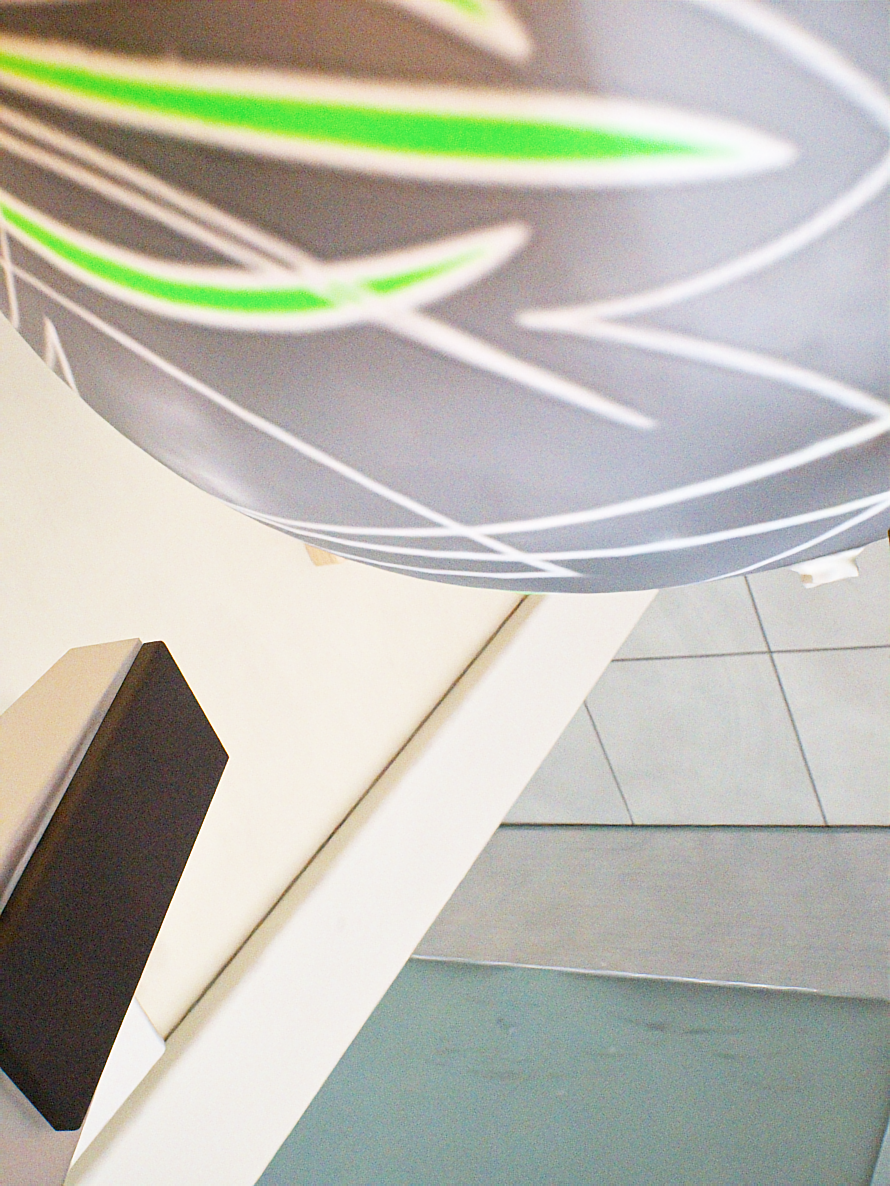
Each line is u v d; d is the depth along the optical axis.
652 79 0.137
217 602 0.480
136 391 0.206
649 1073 1.494
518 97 0.141
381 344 0.166
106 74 0.160
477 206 0.149
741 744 1.750
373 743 0.545
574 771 1.939
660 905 1.744
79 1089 0.078
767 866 1.723
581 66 0.138
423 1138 1.552
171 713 0.095
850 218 0.146
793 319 0.155
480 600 0.616
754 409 0.166
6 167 0.185
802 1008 1.484
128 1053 0.385
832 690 1.629
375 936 0.512
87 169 0.172
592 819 1.977
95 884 0.083
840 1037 1.425
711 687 1.722
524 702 0.610
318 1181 1.561
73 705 0.090
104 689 0.091
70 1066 0.078
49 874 0.079
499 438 0.174
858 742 1.653
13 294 0.215
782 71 0.136
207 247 0.167
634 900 1.776
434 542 0.206
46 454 0.424
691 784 1.836
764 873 1.713
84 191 0.175
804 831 1.756
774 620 1.615
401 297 0.160
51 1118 0.077
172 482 0.466
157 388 0.200
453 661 0.595
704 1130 1.392
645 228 0.147
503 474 0.181
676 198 0.144
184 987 0.453
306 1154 1.610
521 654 0.611
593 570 0.208
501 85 0.140
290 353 0.174
